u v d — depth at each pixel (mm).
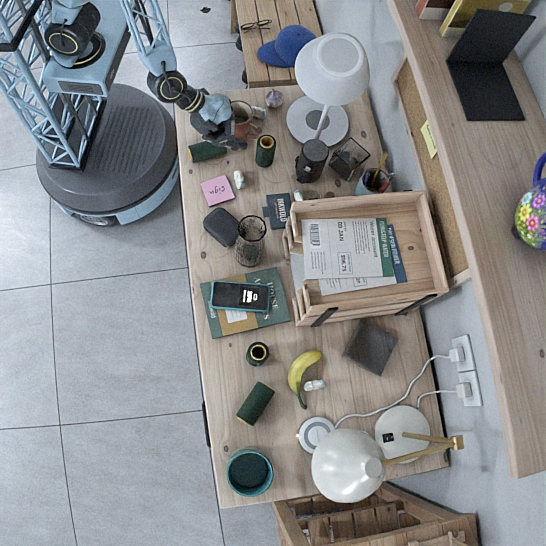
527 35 722
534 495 856
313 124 1443
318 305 1058
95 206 1853
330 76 1120
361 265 1144
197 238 1337
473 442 1114
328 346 1288
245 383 1245
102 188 1817
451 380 1213
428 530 1066
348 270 1138
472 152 696
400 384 1276
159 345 1977
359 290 1132
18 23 2366
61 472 1805
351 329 1305
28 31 1172
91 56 1346
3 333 1930
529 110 731
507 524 958
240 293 1279
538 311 638
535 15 685
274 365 1263
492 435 1022
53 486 1786
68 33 1188
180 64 2347
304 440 1208
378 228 1173
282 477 1189
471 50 710
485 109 716
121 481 1820
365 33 1478
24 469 1791
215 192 1366
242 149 1325
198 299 1292
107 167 1840
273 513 1837
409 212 1196
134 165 1853
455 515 1168
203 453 1879
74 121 1675
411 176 1315
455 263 1108
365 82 1196
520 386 608
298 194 1361
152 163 1861
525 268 653
